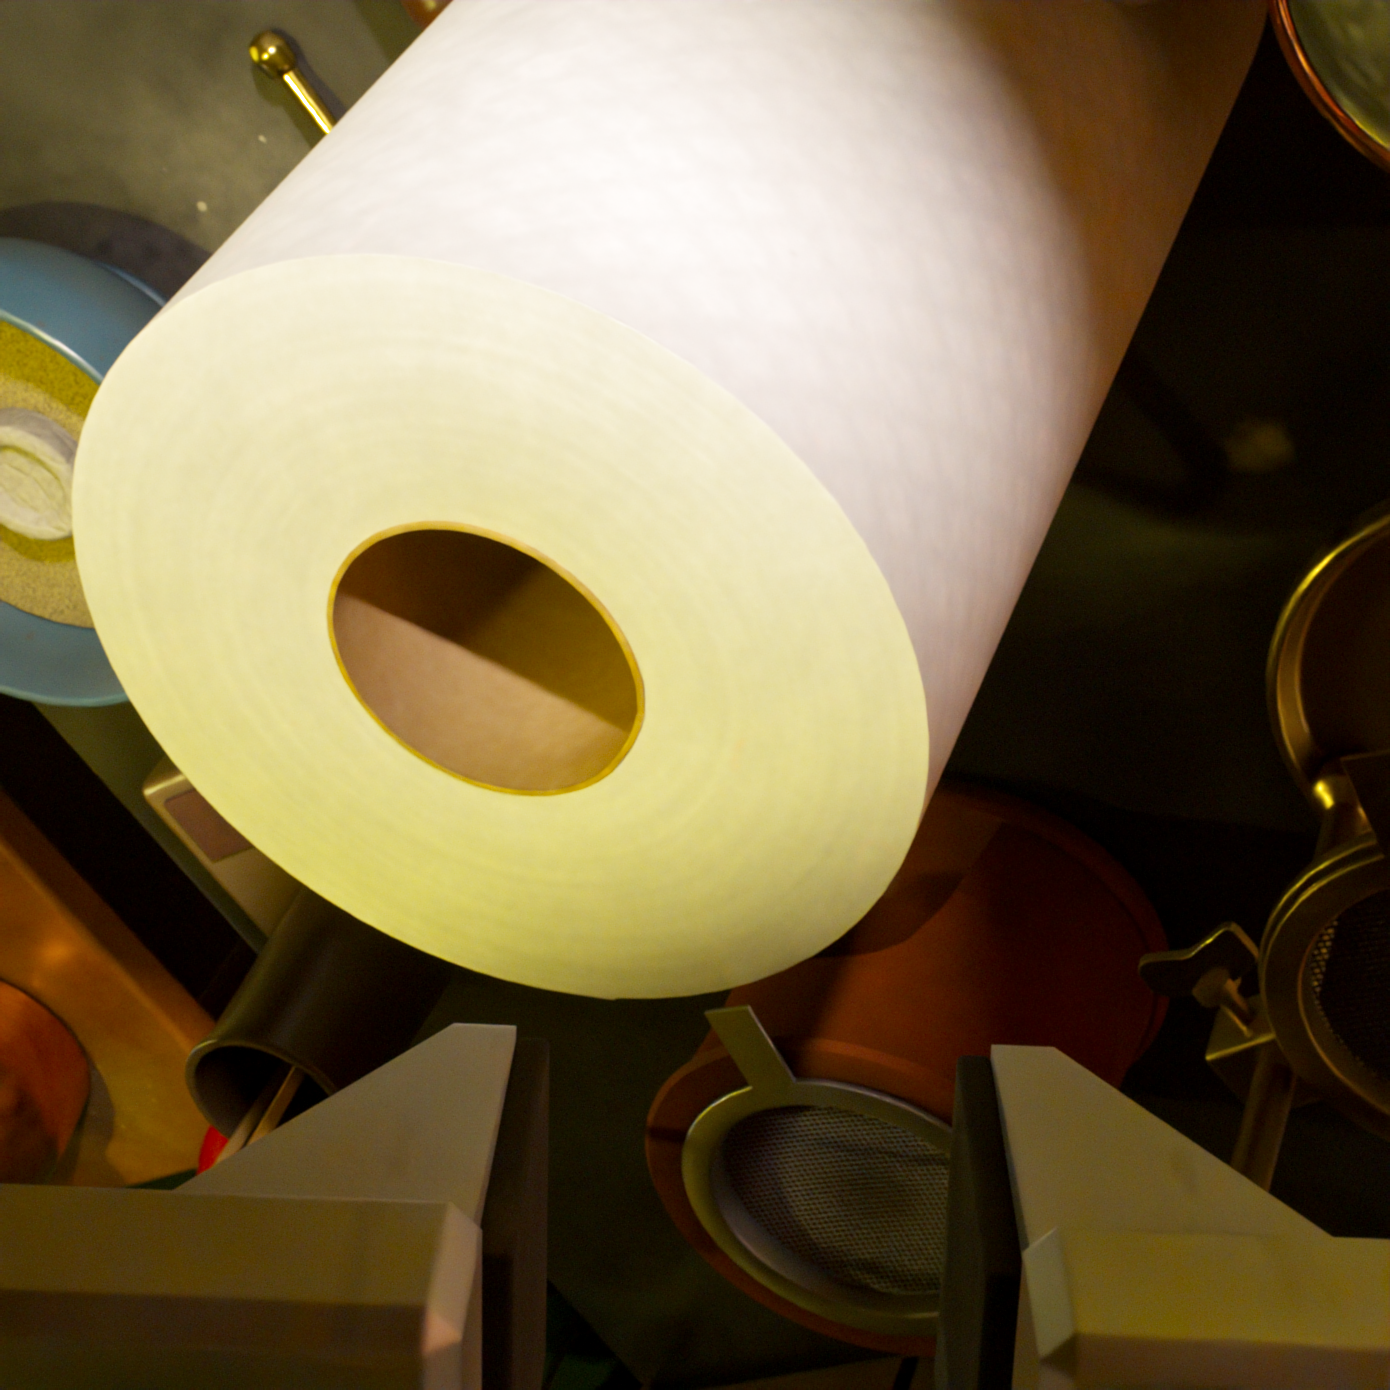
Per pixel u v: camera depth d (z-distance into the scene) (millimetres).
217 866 751
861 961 620
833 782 351
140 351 346
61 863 1106
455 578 394
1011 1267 137
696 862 370
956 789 655
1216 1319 122
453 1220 128
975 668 362
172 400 349
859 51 372
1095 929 646
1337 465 568
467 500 343
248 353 340
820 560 329
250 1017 676
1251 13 489
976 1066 157
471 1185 139
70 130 630
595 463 331
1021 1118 149
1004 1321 137
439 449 339
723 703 349
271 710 381
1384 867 496
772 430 319
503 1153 146
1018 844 648
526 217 328
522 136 343
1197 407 571
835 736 346
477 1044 156
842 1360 830
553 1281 858
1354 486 570
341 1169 140
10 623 680
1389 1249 128
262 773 390
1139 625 612
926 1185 682
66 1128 1140
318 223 335
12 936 1122
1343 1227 715
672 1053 766
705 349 320
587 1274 849
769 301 331
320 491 351
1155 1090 707
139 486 362
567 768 373
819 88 363
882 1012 605
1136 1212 139
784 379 325
